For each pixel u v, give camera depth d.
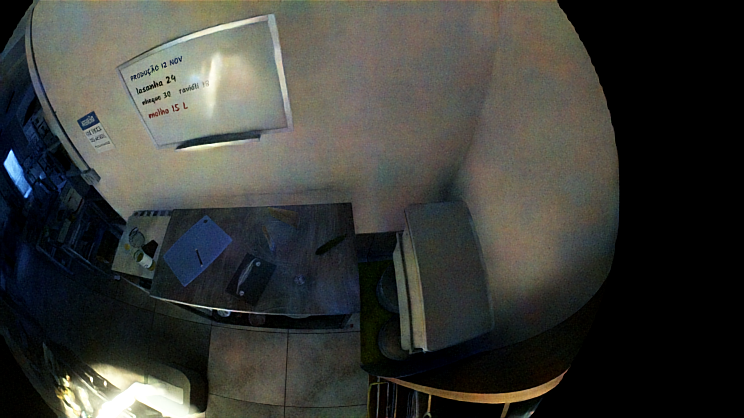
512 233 0.629
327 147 1.054
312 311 0.896
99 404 0.567
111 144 1.023
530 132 0.479
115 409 0.481
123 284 1.997
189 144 1.026
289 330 1.658
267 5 0.571
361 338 1.535
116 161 1.136
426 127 0.916
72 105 0.770
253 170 1.188
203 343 1.617
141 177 1.250
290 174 1.203
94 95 0.762
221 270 1.056
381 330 1.392
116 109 0.853
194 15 0.575
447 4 0.463
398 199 1.333
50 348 0.737
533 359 0.149
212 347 1.594
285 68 0.763
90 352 1.390
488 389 0.180
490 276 0.755
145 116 0.894
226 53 0.700
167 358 1.507
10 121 2.034
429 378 0.526
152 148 1.067
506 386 0.135
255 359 1.520
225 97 0.847
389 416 0.707
